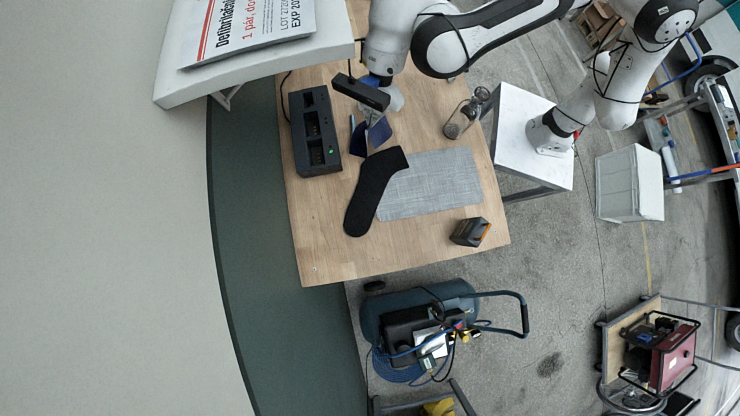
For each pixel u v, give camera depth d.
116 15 0.138
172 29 0.213
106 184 0.143
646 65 0.279
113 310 0.129
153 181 0.201
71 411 0.069
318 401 0.519
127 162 0.168
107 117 0.145
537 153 0.745
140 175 0.184
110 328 0.122
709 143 1.696
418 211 0.668
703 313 1.430
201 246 0.267
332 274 0.650
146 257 0.177
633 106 0.360
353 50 0.219
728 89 1.139
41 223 0.086
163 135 0.221
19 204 0.072
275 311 0.442
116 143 0.156
